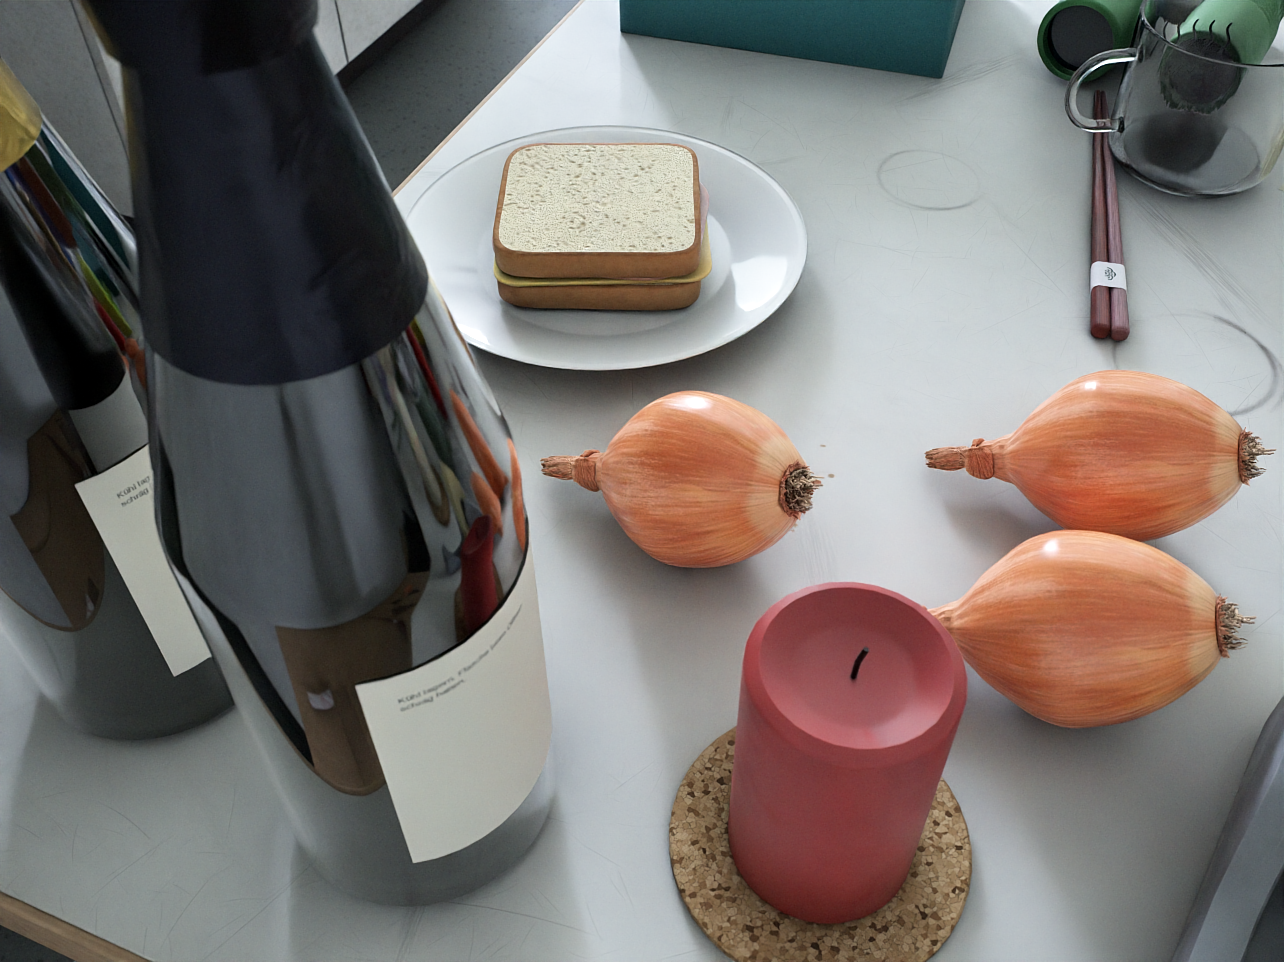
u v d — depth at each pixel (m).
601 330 0.545
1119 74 0.714
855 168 0.647
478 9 2.369
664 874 0.378
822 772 0.299
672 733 0.412
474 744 0.315
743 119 0.682
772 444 0.417
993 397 0.525
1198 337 0.552
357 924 0.367
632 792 0.397
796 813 0.318
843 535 0.472
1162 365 0.539
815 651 0.320
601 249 0.533
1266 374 0.534
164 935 0.365
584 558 0.465
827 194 0.631
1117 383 0.434
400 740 0.298
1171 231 0.607
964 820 0.385
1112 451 0.423
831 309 0.566
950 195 0.630
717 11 0.723
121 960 0.361
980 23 0.758
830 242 0.602
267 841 0.386
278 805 0.394
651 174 0.573
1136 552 0.380
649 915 0.369
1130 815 0.390
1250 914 0.337
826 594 0.327
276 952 0.361
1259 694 0.421
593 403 0.524
